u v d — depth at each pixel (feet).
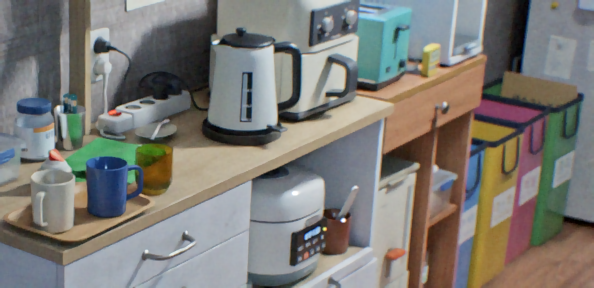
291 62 9.836
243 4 9.995
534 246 14.980
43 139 9.033
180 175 8.893
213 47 9.462
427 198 11.917
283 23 9.793
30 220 8.085
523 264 14.504
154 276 8.459
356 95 10.799
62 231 7.892
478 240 13.665
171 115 10.145
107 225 7.909
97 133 9.710
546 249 14.904
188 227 8.629
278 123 9.770
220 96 9.495
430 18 11.457
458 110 11.755
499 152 13.373
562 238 15.210
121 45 10.100
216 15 10.998
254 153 9.336
